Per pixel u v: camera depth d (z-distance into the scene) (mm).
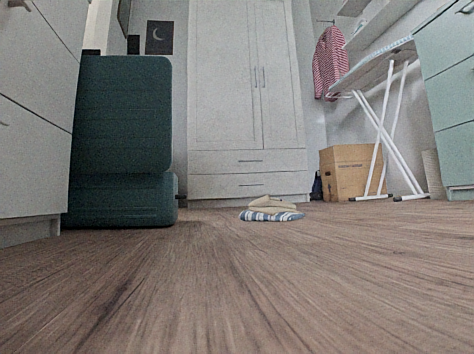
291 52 2776
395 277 295
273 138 2531
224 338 192
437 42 1193
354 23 2670
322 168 2328
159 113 926
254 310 244
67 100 768
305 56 3507
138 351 170
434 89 1221
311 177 3132
